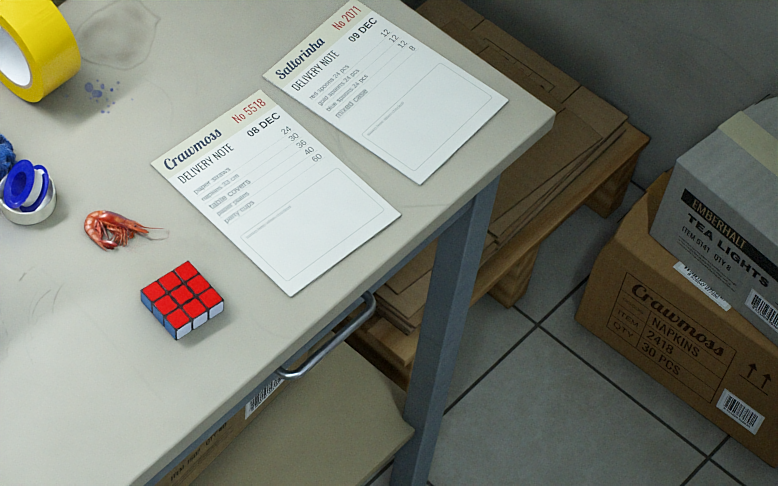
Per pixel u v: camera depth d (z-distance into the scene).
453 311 2.050
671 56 2.569
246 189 1.689
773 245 2.256
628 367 2.631
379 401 2.343
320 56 1.784
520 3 2.755
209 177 1.696
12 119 1.736
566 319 2.677
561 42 2.740
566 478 2.525
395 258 1.664
